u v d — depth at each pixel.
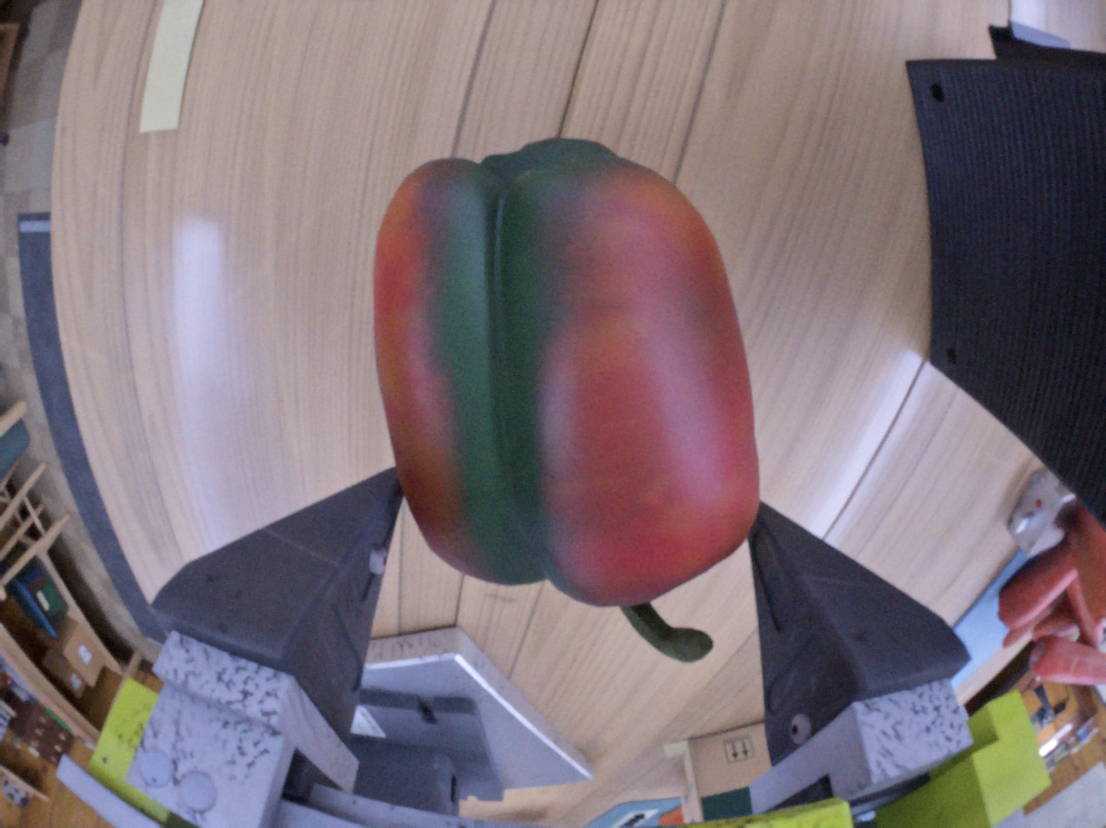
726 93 0.103
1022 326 0.089
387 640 0.198
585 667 0.220
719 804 0.235
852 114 0.104
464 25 0.092
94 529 1.357
